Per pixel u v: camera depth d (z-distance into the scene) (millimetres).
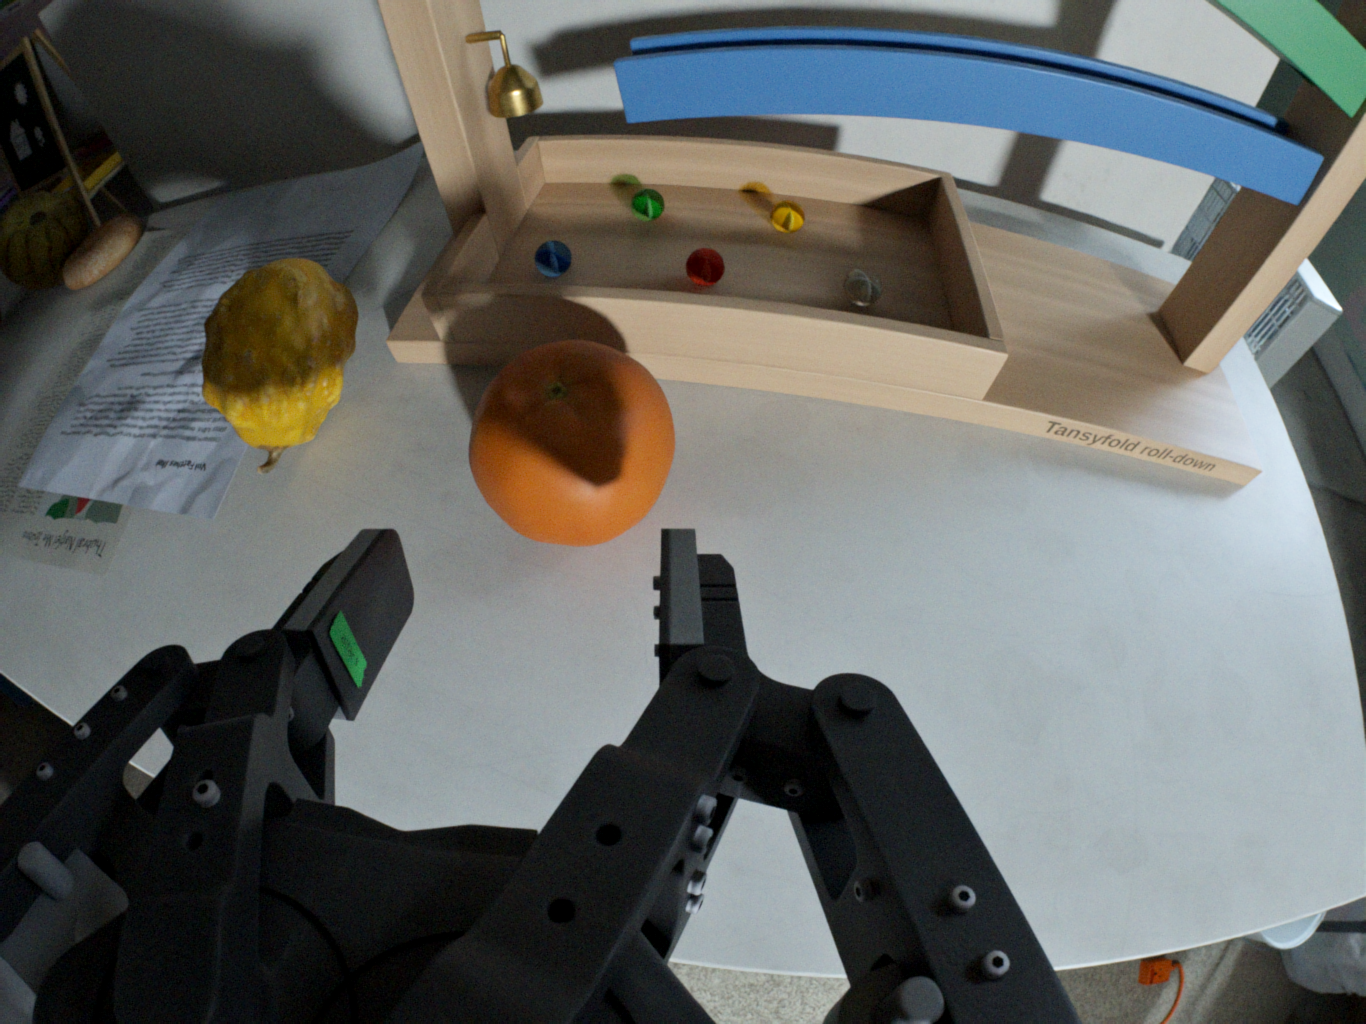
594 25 267
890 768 62
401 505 199
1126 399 195
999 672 164
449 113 174
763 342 193
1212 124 113
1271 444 201
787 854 145
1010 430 205
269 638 80
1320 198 108
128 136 314
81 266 294
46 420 243
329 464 210
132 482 212
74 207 295
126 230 313
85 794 51
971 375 184
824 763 67
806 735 73
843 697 70
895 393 202
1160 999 591
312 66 287
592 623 178
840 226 244
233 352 161
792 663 170
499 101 178
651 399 162
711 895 140
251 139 339
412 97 167
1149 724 151
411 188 305
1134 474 195
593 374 156
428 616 180
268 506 202
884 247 236
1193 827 132
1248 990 548
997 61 128
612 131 336
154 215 354
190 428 224
